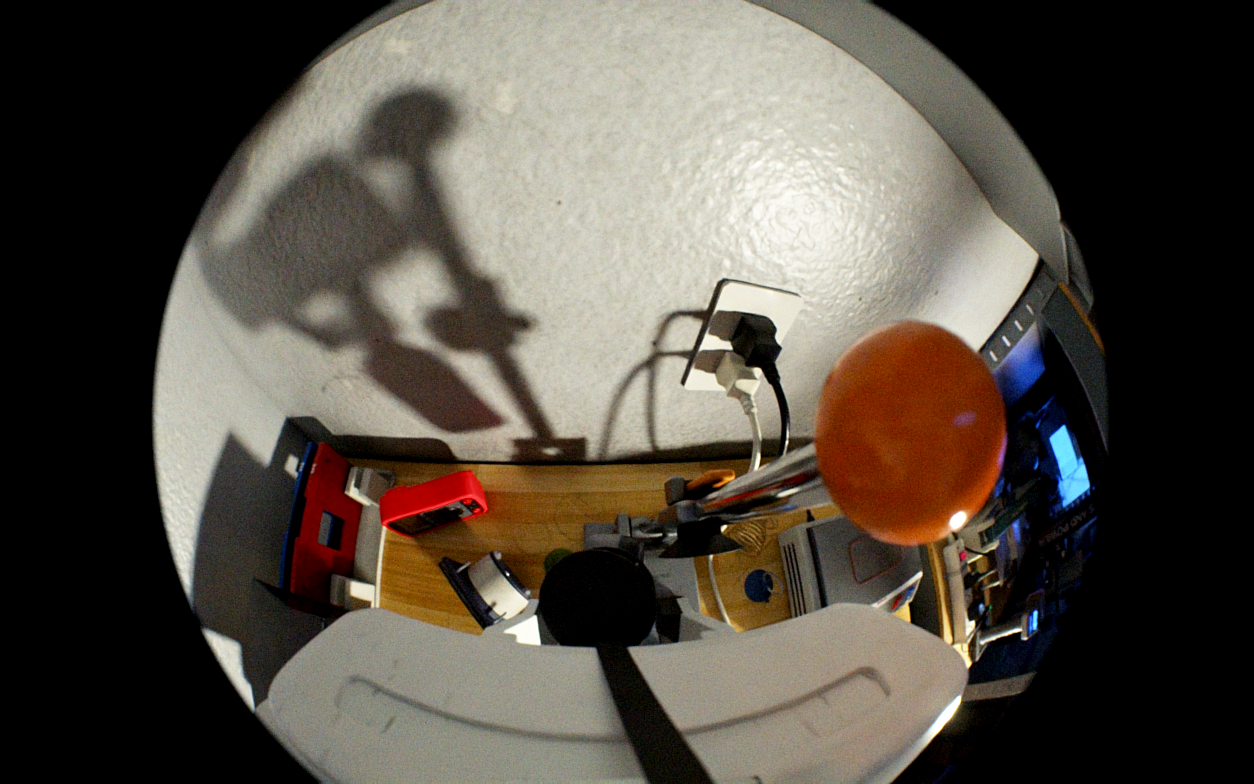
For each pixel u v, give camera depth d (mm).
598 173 117
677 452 399
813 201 126
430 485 276
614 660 64
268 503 175
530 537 330
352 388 219
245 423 144
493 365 229
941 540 322
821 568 276
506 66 57
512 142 94
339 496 245
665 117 92
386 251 124
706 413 322
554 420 307
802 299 188
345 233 101
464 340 202
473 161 98
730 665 61
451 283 159
